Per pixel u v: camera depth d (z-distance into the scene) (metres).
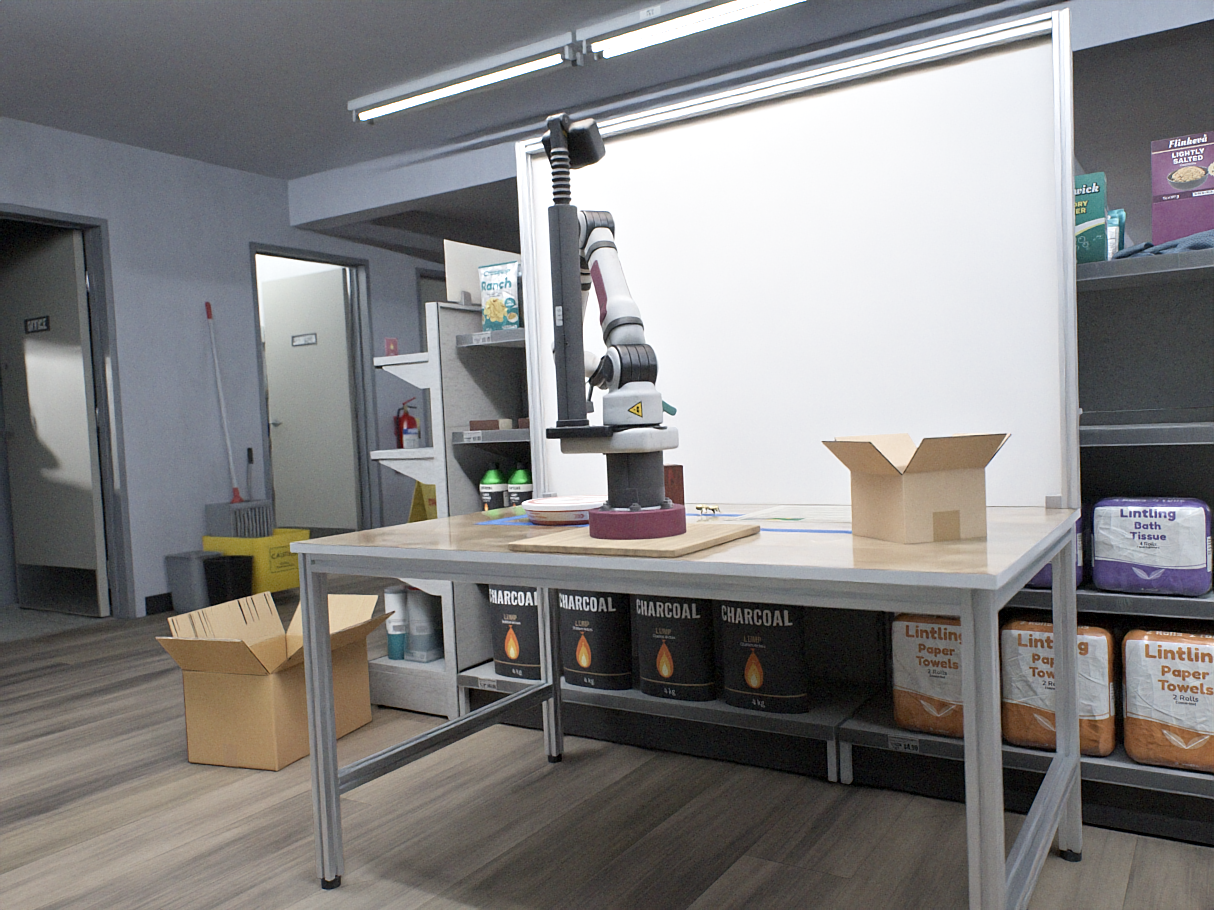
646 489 1.629
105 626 4.807
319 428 6.607
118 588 5.003
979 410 1.993
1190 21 3.317
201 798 2.456
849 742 2.303
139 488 5.024
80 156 4.791
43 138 4.645
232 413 5.494
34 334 5.177
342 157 5.384
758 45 4.020
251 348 5.605
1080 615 2.186
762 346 2.239
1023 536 1.530
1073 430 1.875
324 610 1.922
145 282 5.066
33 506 5.304
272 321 6.794
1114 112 5.215
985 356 1.980
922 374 2.049
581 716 2.768
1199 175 2.326
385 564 1.797
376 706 3.196
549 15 3.631
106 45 3.737
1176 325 2.241
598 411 2.493
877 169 2.071
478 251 3.125
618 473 1.635
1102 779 2.015
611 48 3.979
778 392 2.225
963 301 1.996
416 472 3.027
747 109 2.220
